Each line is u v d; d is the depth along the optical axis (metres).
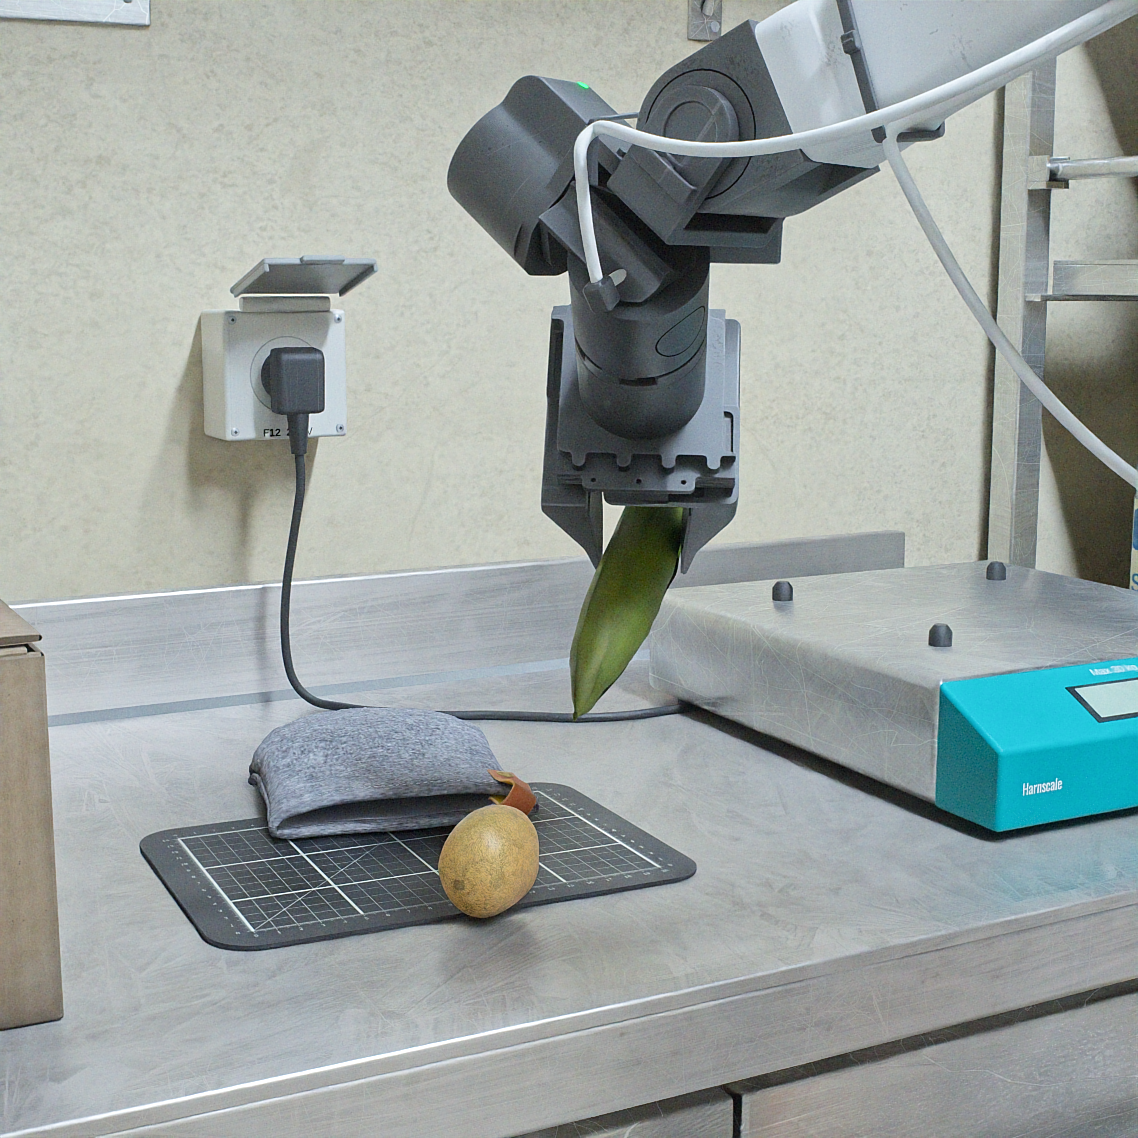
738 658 1.090
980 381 1.488
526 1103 0.662
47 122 1.100
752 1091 0.741
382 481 1.243
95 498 1.149
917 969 0.746
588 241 0.672
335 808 0.916
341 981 0.712
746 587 1.194
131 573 1.168
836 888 0.822
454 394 1.260
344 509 1.233
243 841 0.880
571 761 1.039
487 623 1.259
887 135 0.616
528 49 1.247
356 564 1.243
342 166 1.195
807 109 0.629
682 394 0.754
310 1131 0.620
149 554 1.172
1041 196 1.426
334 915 0.778
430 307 1.241
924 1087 0.786
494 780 0.917
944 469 1.484
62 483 1.138
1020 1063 0.812
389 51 1.199
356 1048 0.635
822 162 0.675
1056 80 1.480
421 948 0.747
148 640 1.143
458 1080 0.646
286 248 1.185
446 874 0.765
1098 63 1.499
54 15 1.087
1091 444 0.614
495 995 0.698
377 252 1.216
